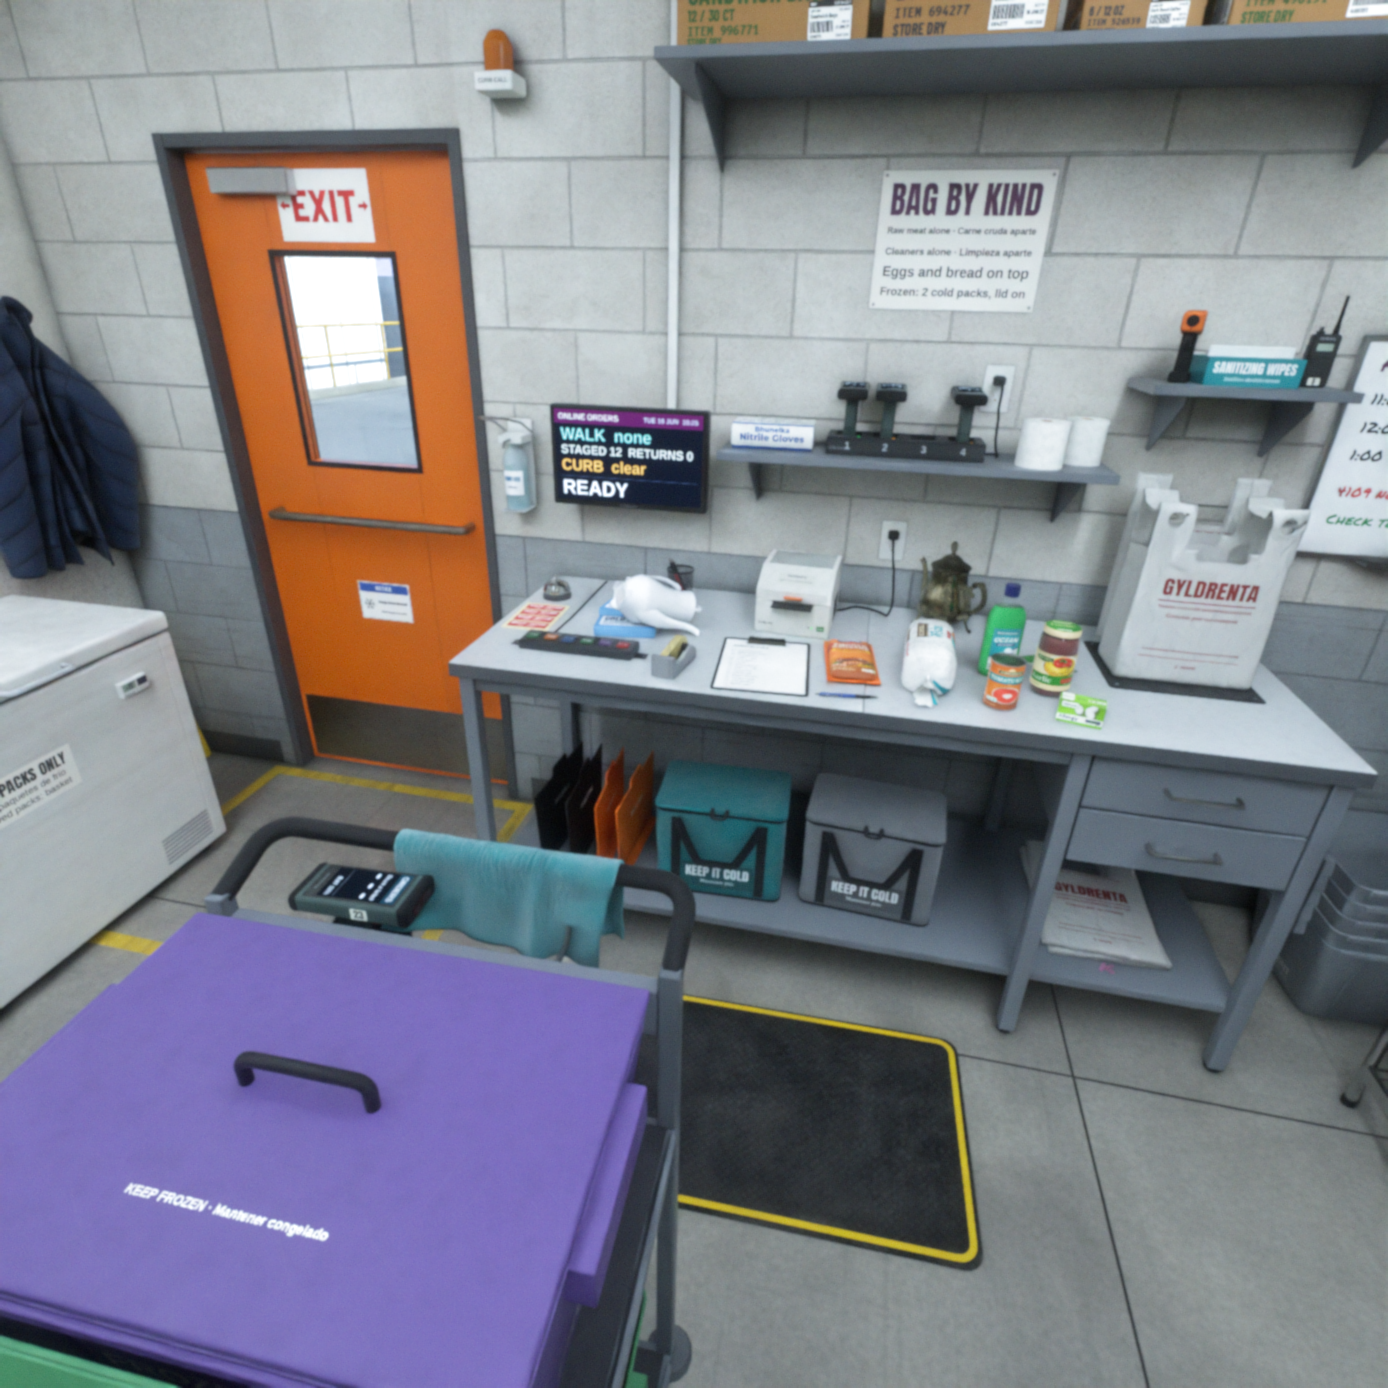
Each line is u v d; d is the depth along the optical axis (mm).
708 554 2415
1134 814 1734
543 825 2321
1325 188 1742
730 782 2237
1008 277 1939
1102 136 1788
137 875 2362
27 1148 678
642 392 2252
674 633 2126
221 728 3177
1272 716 1764
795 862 2374
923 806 2151
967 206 1896
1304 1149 1797
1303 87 1681
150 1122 701
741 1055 1974
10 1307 586
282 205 2303
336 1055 768
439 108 2057
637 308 2159
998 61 1570
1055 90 1764
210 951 885
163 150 2249
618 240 2097
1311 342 1779
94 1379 547
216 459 2652
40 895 2074
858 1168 1722
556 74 1968
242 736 3167
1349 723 2214
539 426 2360
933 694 1753
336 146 2160
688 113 1942
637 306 2157
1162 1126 1840
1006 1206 1667
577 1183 662
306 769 3136
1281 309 1851
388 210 2246
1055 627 1773
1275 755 1607
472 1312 576
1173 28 1423
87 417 2490
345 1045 778
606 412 2184
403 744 3075
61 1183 652
